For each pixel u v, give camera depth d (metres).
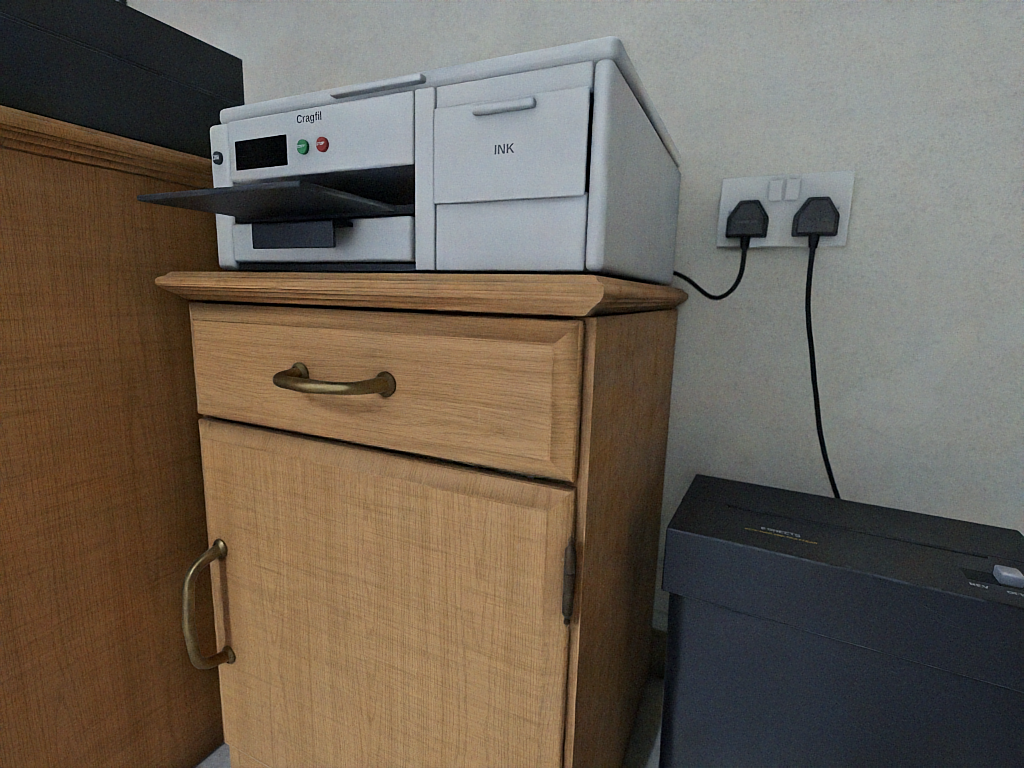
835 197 0.630
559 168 0.378
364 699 0.491
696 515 0.566
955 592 0.428
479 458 0.402
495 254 0.416
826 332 0.680
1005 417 0.614
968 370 0.623
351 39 0.927
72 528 0.513
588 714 0.459
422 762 0.470
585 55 0.374
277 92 1.017
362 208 0.441
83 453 0.515
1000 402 0.614
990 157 0.587
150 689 0.599
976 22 0.575
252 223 0.484
